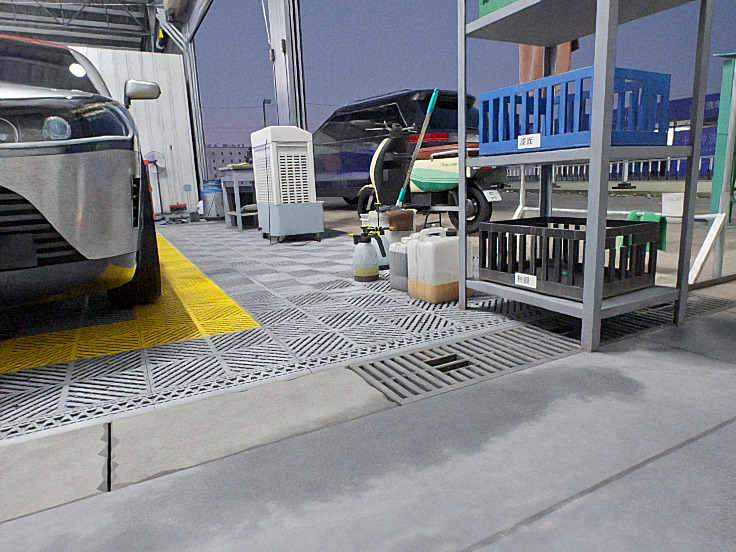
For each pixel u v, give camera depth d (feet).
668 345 4.610
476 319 5.698
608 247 4.733
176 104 30.768
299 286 7.929
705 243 6.709
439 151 13.150
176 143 31.064
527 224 6.202
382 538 2.286
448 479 2.710
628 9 4.867
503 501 2.509
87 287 5.070
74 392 4.097
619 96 4.508
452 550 2.195
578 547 2.182
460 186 5.880
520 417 3.366
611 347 4.619
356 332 5.401
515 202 28.479
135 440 3.274
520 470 2.765
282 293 7.458
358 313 6.207
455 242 6.476
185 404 3.786
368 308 6.393
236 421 3.479
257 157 14.407
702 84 4.681
